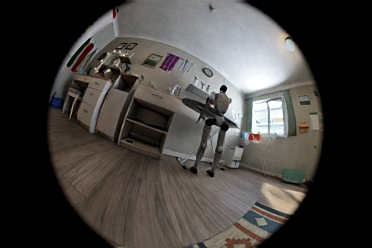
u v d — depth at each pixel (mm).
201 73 1629
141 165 606
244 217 153
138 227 83
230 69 1645
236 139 2070
